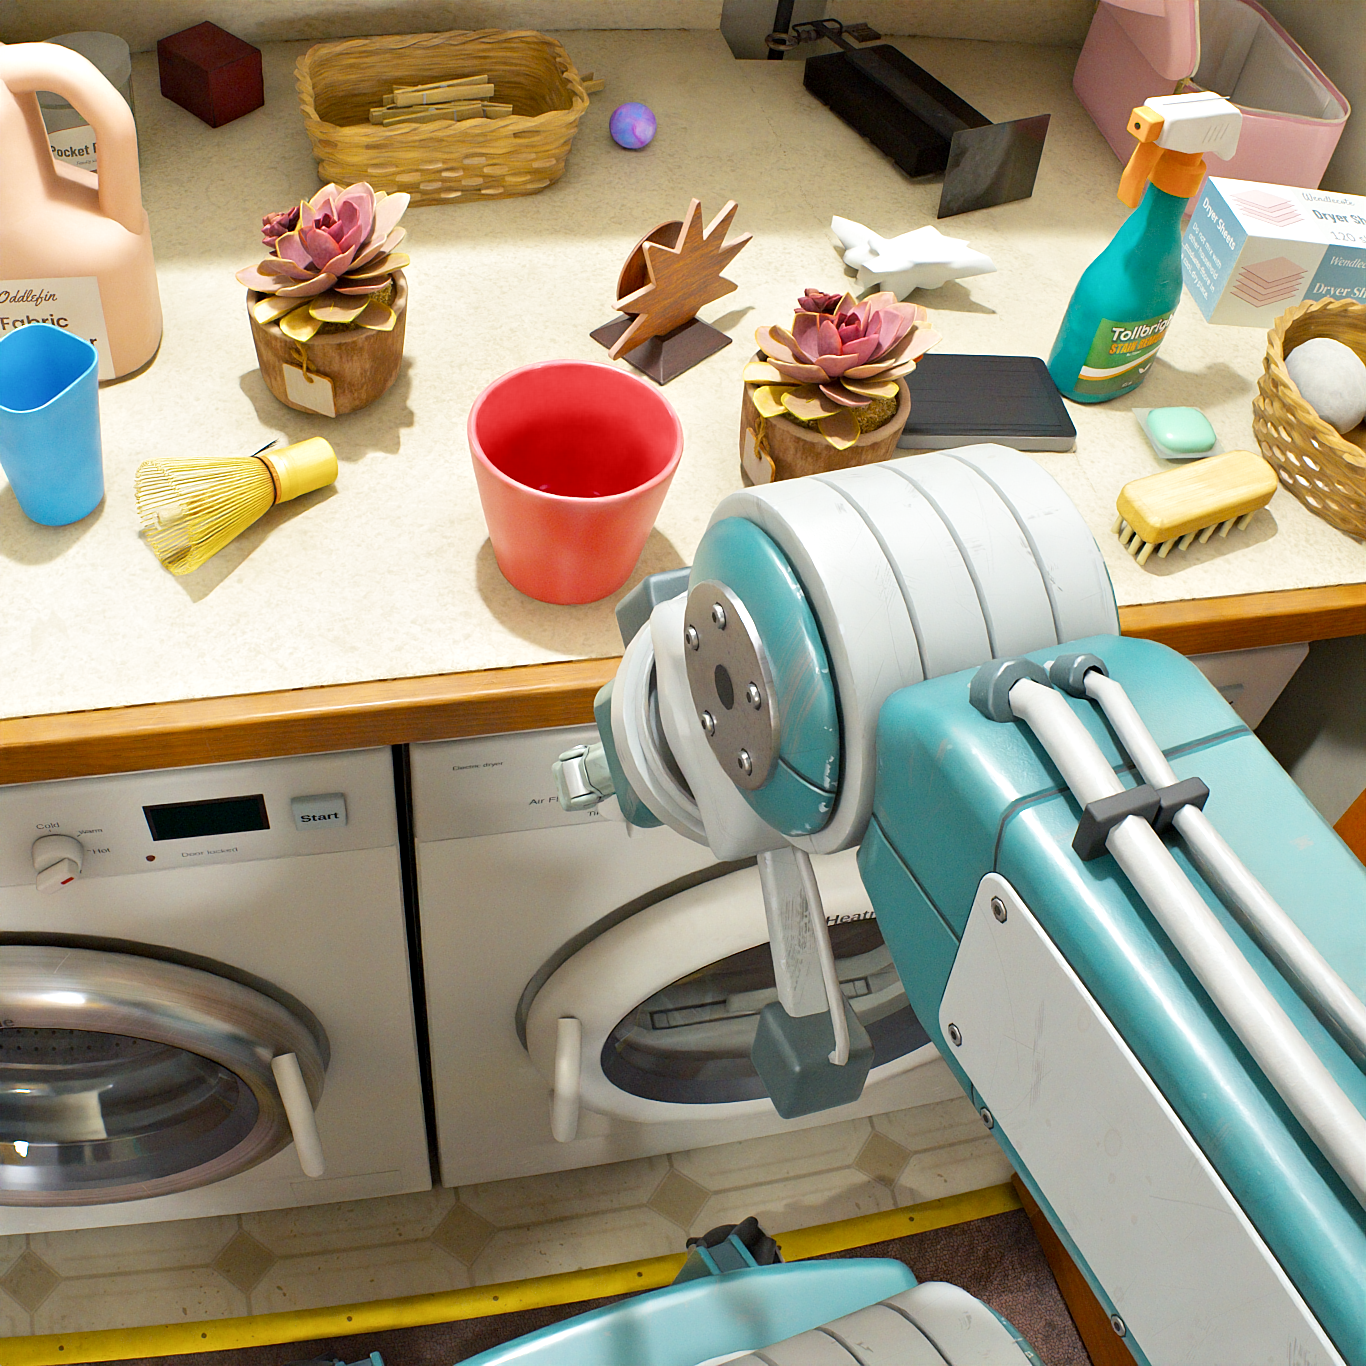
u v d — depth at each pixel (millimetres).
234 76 1002
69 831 771
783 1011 361
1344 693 1254
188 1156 1123
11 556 741
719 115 1109
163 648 717
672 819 352
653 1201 1457
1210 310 1016
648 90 1121
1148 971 187
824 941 344
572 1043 1017
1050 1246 1433
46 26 1041
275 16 1095
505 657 743
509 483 688
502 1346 586
